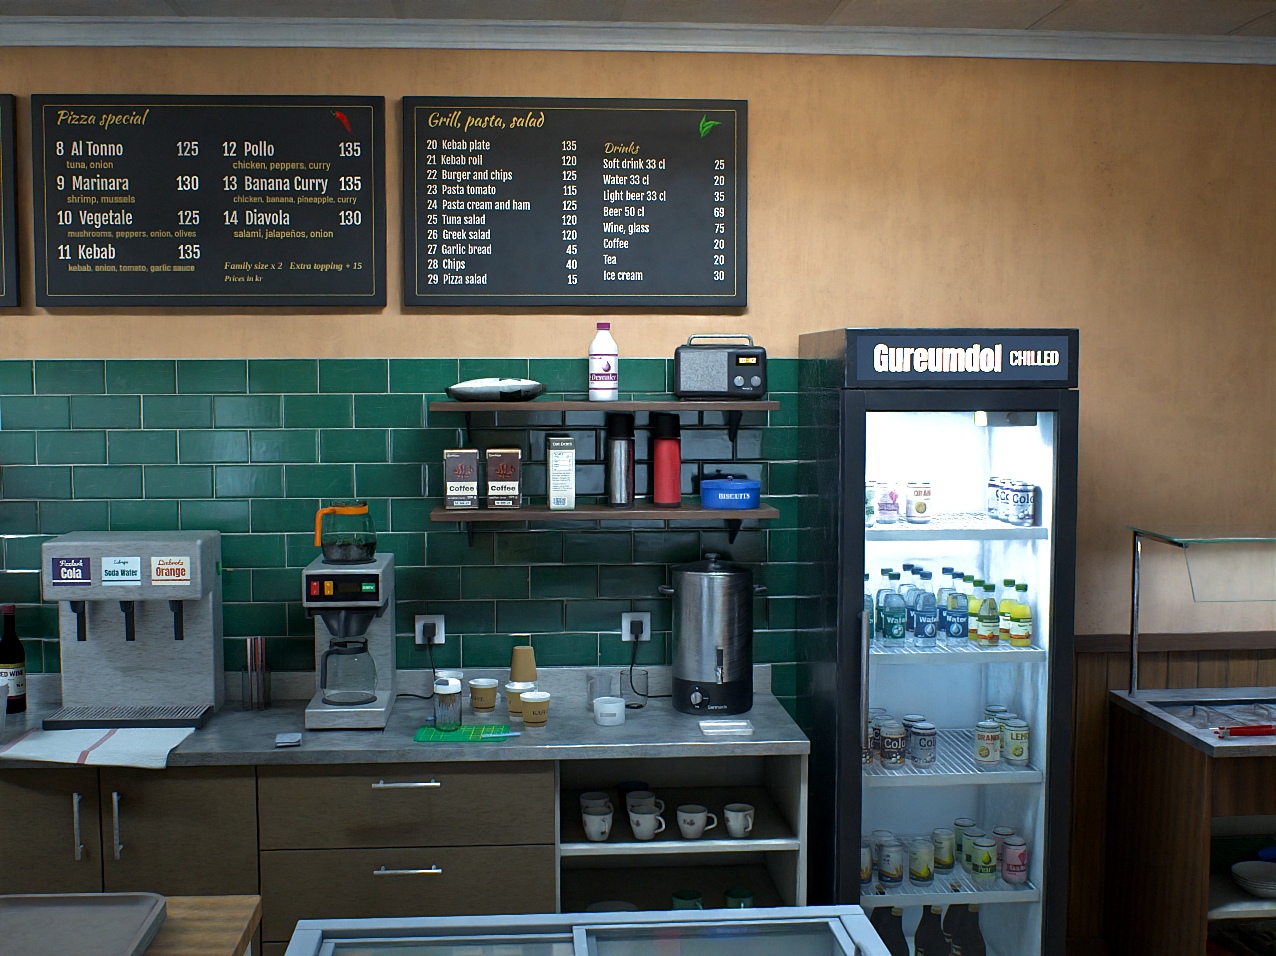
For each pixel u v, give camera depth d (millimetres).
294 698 4198
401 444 4184
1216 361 4348
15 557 4126
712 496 4075
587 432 4221
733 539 4219
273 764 3622
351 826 3658
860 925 2512
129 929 2316
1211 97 4289
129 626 3906
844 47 4183
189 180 4052
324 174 4078
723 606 3968
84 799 3604
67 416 4108
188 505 4152
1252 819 4439
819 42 4171
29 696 4142
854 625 3653
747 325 4236
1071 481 3668
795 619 4305
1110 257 4301
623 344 4214
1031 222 4276
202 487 4151
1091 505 4351
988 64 4234
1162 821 4020
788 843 3774
